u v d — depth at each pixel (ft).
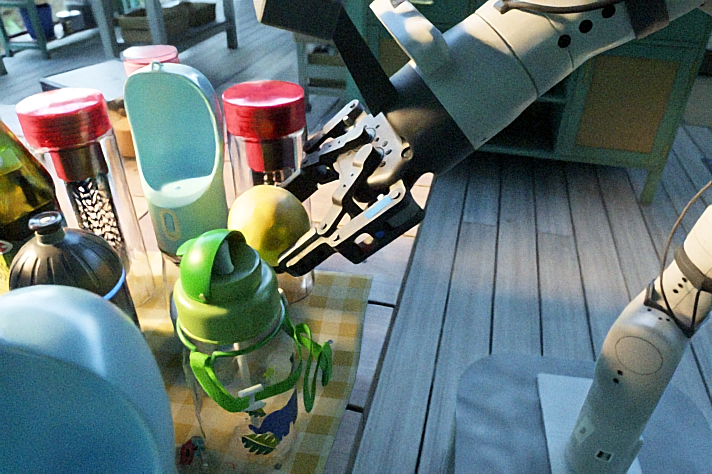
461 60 1.012
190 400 1.409
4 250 1.224
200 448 1.182
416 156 1.071
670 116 6.359
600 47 1.017
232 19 13.645
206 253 0.917
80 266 1.078
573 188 7.462
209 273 0.906
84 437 0.687
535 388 3.231
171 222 1.294
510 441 2.915
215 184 1.298
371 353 1.560
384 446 3.976
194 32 12.179
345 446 1.296
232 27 13.726
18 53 13.994
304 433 1.324
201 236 0.956
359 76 1.015
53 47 14.480
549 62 1.004
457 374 4.576
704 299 2.102
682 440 2.902
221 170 1.306
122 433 0.692
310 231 1.143
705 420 3.012
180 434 1.318
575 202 7.117
